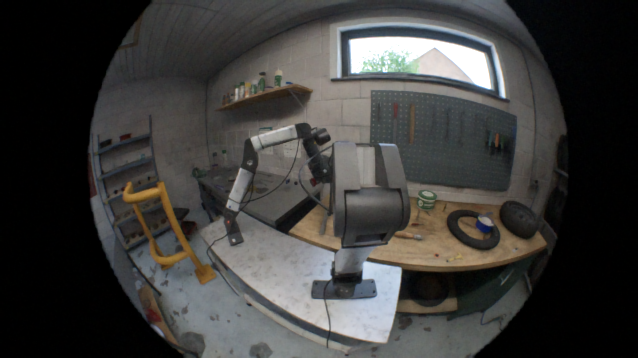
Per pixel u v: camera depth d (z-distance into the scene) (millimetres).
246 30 943
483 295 264
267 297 293
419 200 820
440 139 797
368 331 193
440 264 383
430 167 868
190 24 446
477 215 581
